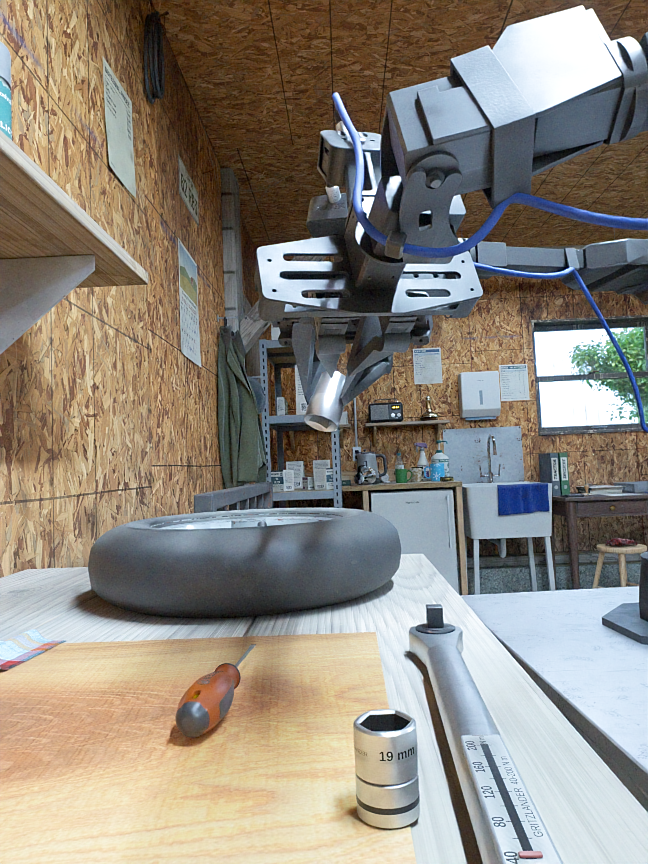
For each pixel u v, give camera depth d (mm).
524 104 289
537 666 607
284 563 608
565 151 321
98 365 1443
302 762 312
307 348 548
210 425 2619
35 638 560
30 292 908
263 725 359
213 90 2488
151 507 1785
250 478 2732
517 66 301
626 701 512
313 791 284
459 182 310
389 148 348
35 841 254
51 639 580
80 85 1411
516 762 307
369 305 394
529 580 4565
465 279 421
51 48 1272
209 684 358
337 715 369
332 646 512
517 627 751
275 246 402
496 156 298
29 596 799
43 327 1185
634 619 730
